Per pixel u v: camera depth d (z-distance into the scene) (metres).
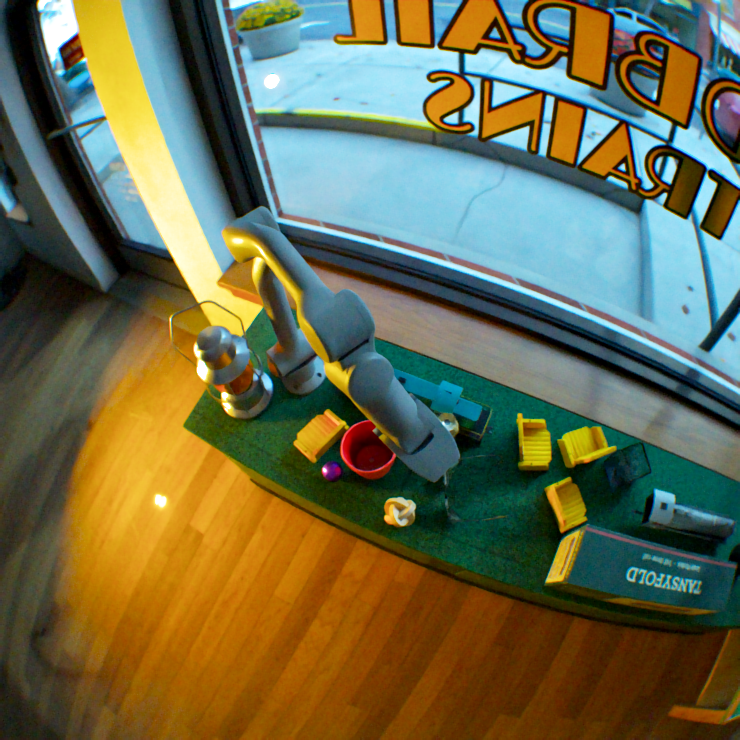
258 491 1.430
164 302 1.954
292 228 1.240
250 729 0.922
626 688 0.850
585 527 0.621
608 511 0.750
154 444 1.550
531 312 0.997
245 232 0.519
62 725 0.690
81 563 1.261
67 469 1.500
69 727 0.702
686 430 0.811
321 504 0.828
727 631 0.812
